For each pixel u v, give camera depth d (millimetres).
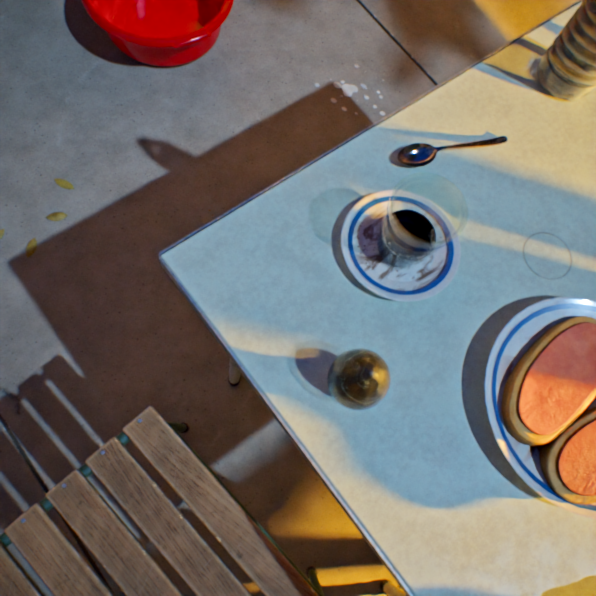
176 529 697
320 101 1481
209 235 514
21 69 1395
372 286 506
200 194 1346
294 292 506
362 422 476
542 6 1705
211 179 1363
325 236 529
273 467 1163
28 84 1383
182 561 687
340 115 1475
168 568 1077
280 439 1183
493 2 1683
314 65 1518
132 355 1200
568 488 454
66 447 1124
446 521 458
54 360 1176
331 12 1587
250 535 704
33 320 1197
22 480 1094
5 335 1180
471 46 1614
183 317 1242
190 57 1427
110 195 1315
